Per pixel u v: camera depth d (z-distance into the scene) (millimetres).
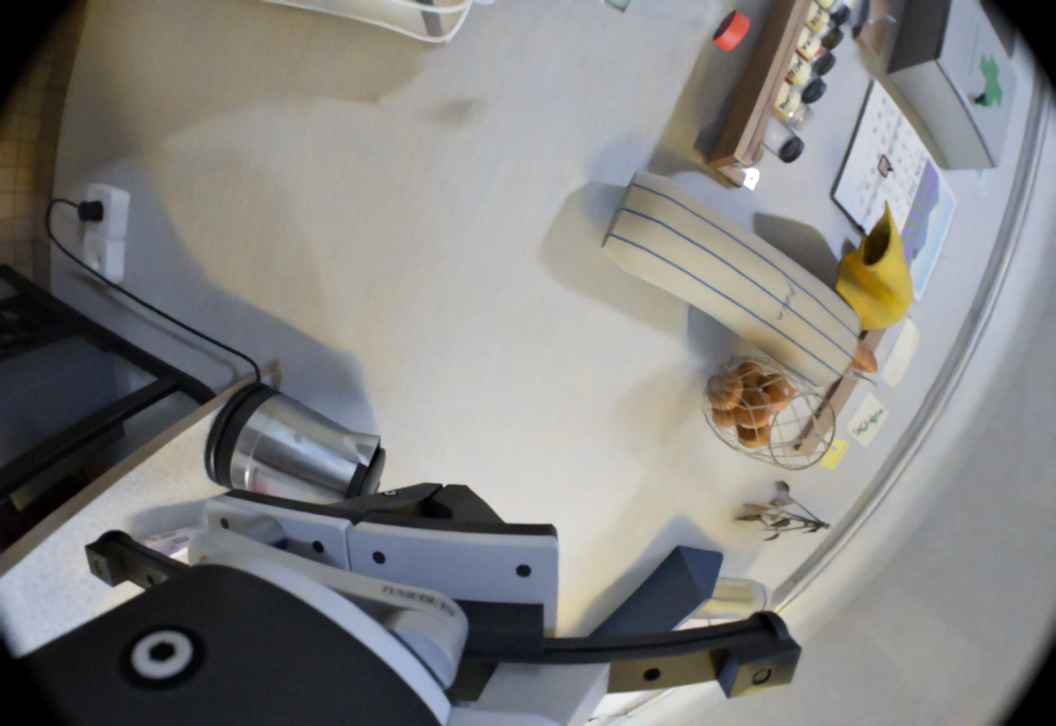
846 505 707
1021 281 480
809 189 418
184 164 340
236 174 360
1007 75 218
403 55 331
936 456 666
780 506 646
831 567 800
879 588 693
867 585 735
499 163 395
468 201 410
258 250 404
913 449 605
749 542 700
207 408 323
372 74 337
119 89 266
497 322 470
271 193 378
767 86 302
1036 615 261
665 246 362
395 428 519
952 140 335
